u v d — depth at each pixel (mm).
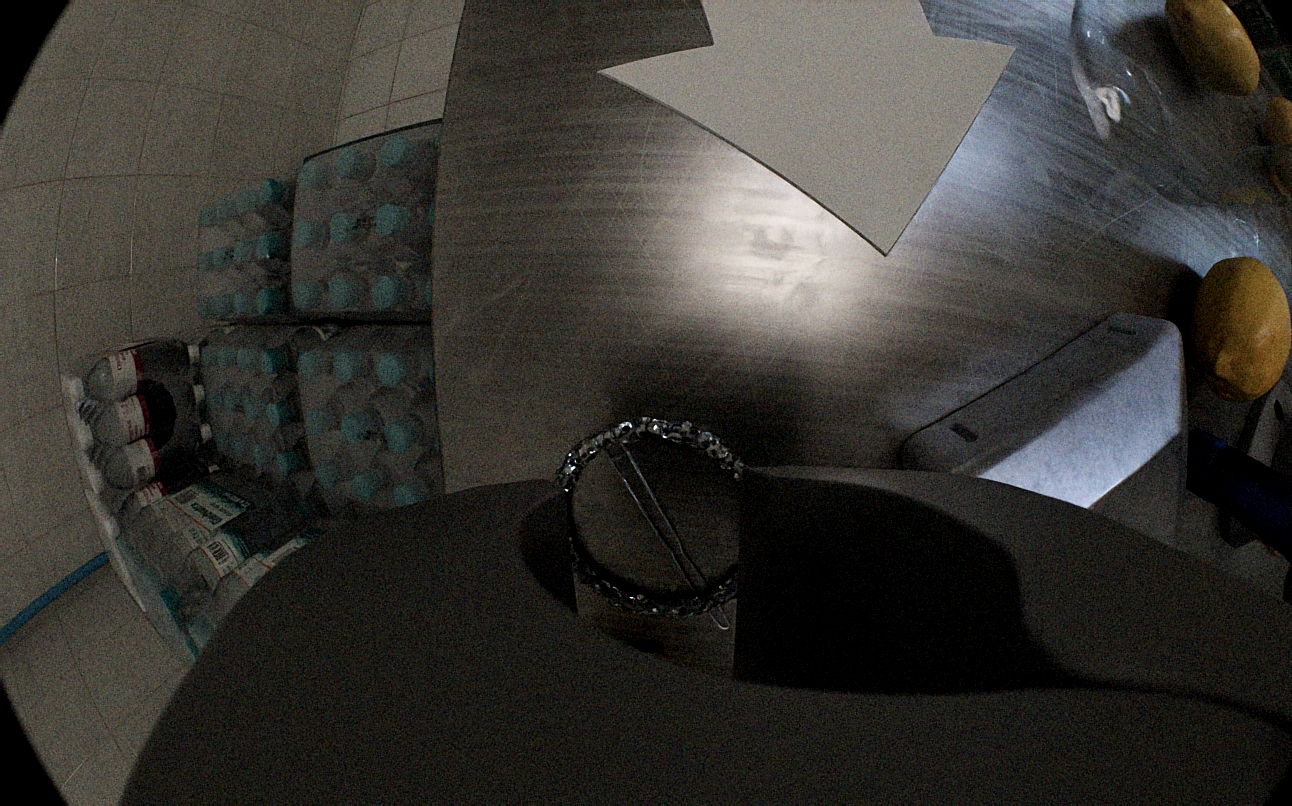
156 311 476
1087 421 80
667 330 122
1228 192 65
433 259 125
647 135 108
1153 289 92
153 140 336
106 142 210
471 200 118
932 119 94
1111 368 80
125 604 296
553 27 101
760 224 111
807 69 96
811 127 101
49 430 203
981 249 103
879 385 118
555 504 59
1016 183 95
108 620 239
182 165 443
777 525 68
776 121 102
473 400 135
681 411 127
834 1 88
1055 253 98
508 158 114
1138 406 73
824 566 58
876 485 50
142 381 319
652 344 123
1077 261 97
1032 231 98
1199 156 67
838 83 96
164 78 285
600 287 121
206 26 314
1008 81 86
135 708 163
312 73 712
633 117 107
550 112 109
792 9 91
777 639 68
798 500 63
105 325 342
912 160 99
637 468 132
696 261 116
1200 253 80
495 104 110
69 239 198
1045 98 84
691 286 118
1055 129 87
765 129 103
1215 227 74
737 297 117
